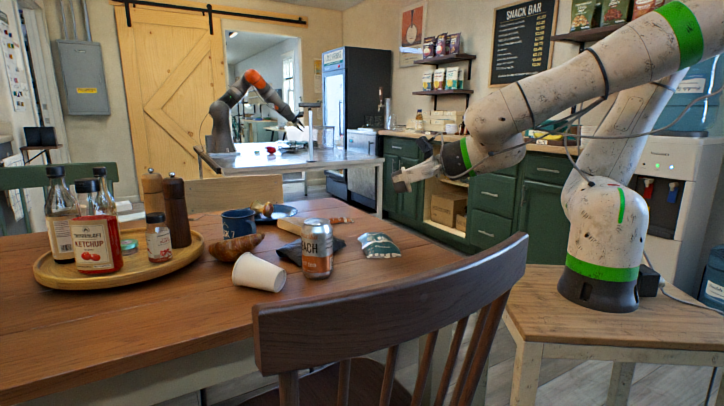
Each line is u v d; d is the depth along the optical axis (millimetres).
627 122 865
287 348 366
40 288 744
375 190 3776
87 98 3955
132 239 873
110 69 4082
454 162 936
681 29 645
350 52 4031
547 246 2224
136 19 4064
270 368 366
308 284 767
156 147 4423
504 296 586
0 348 557
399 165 3381
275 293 729
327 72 4413
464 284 459
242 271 723
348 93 4118
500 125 780
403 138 3374
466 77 3380
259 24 4733
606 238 749
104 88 4011
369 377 913
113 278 713
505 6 2920
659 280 792
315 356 378
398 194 3541
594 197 764
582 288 799
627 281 761
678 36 648
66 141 3967
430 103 3842
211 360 658
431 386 942
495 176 2495
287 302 365
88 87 3940
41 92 3766
